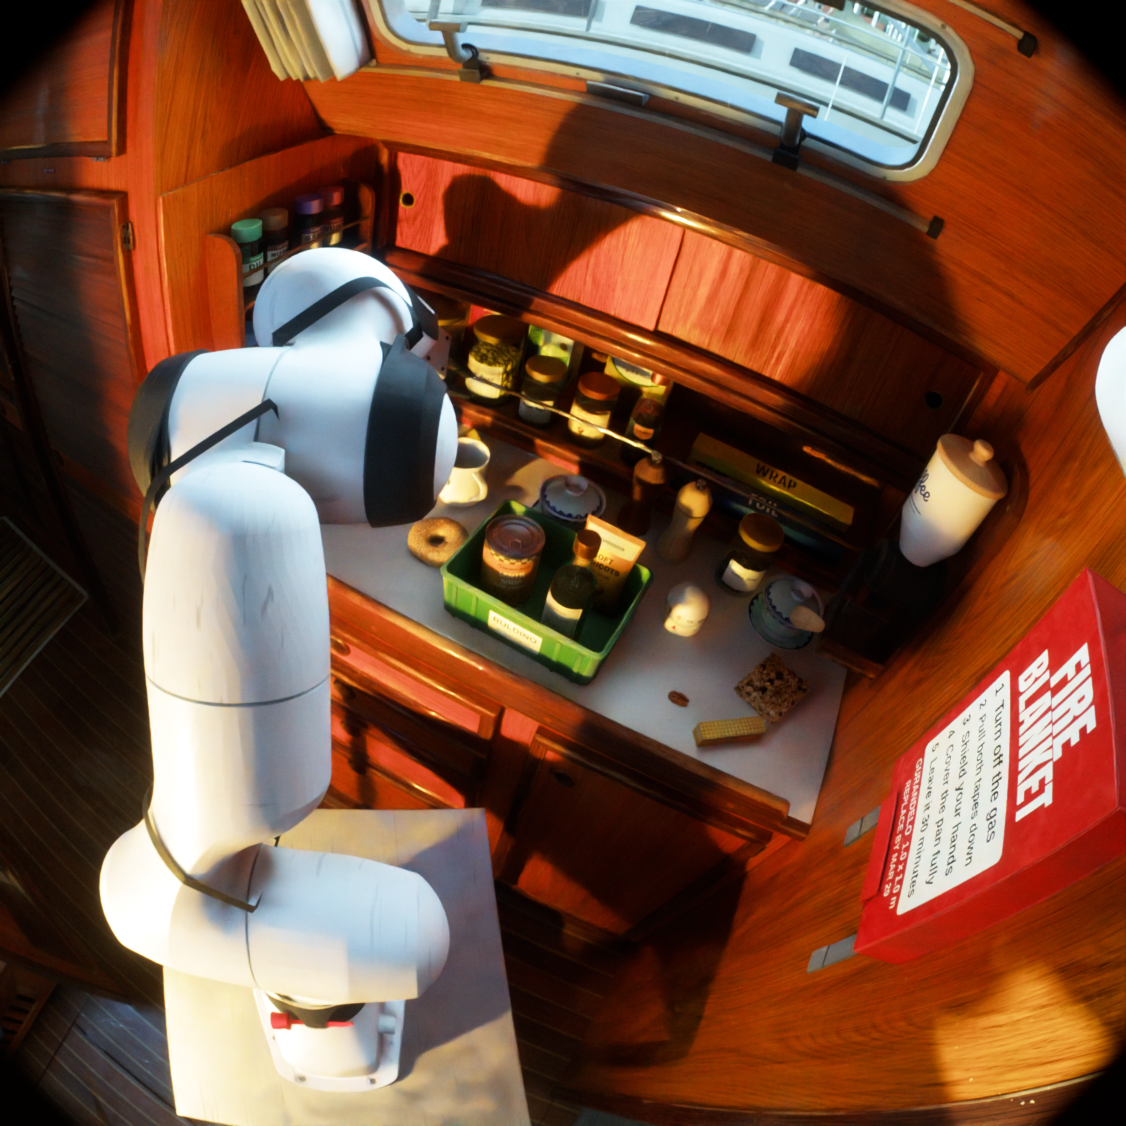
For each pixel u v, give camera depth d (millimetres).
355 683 1038
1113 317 447
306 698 333
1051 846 266
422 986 373
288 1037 515
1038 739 334
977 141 404
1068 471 496
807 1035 476
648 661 940
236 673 300
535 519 974
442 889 742
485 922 724
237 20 518
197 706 298
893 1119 271
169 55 473
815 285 808
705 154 608
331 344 393
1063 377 552
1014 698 388
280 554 309
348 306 404
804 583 963
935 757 472
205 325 783
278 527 308
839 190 563
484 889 752
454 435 404
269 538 304
